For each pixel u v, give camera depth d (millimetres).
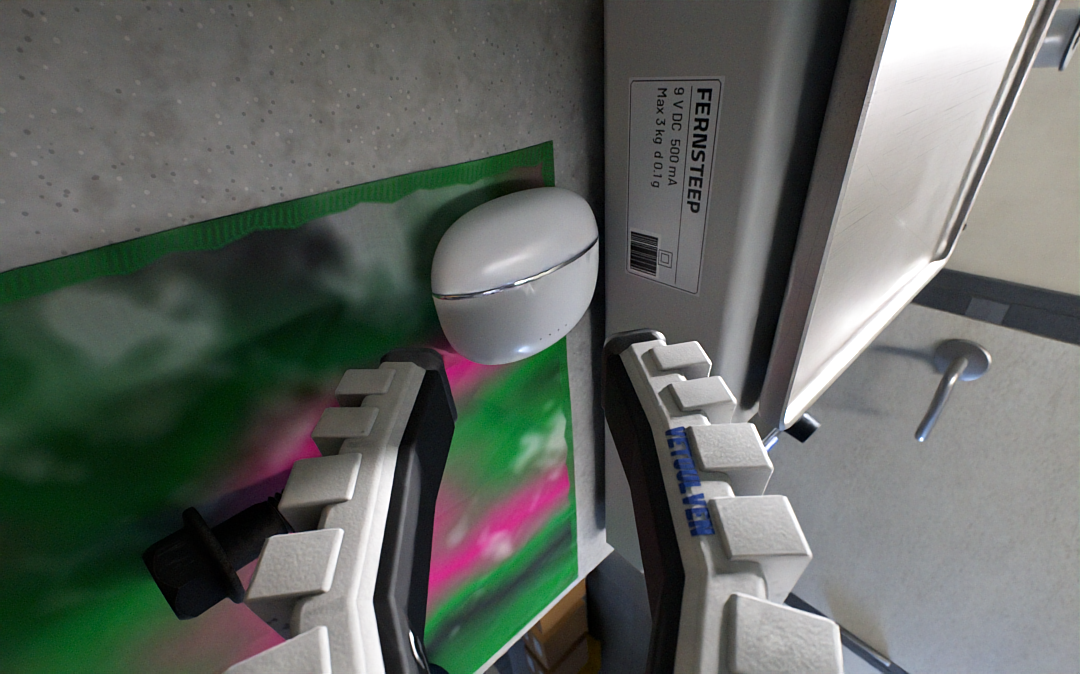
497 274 121
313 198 109
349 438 83
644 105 134
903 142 155
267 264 107
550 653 1703
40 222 82
